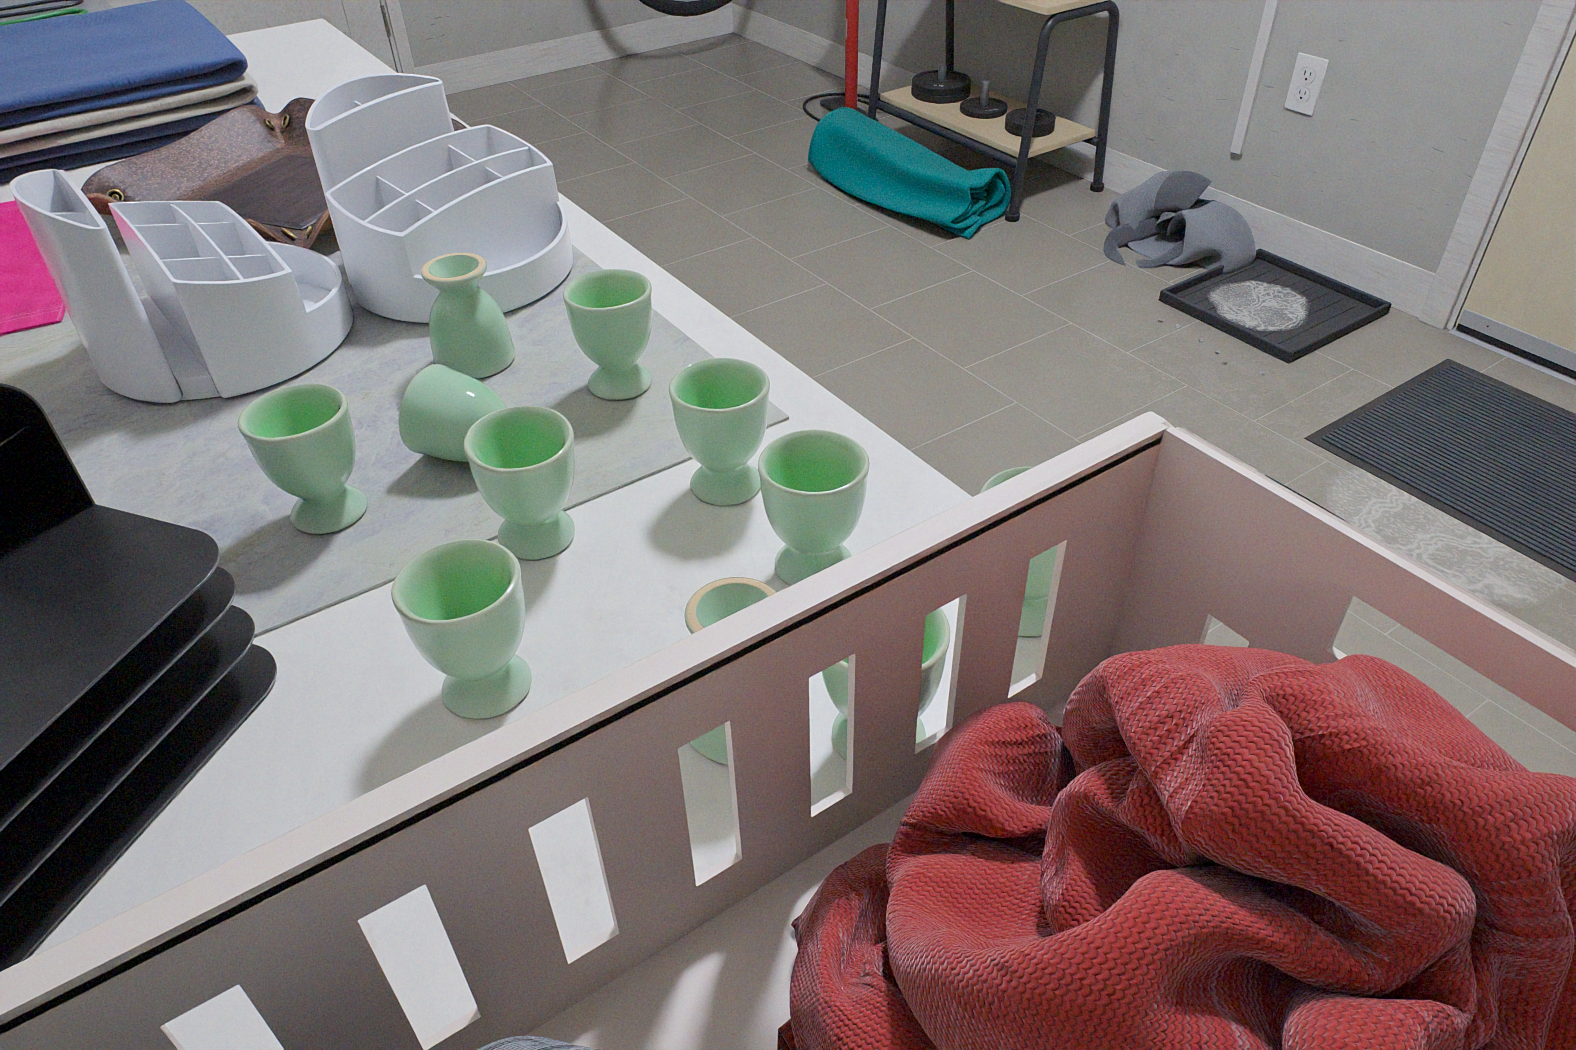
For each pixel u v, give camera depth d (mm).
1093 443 376
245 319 628
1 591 419
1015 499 353
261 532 552
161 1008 253
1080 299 2375
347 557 535
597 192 2892
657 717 303
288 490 529
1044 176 2904
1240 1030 229
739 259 2565
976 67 3063
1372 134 2217
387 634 496
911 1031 279
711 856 402
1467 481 1841
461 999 362
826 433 501
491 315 650
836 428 615
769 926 376
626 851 328
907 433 1998
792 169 2983
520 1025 344
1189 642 412
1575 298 2023
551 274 737
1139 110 2664
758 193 2862
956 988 248
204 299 610
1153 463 390
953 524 344
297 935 266
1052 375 2139
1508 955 241
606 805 310
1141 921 229
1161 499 396
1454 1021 224
